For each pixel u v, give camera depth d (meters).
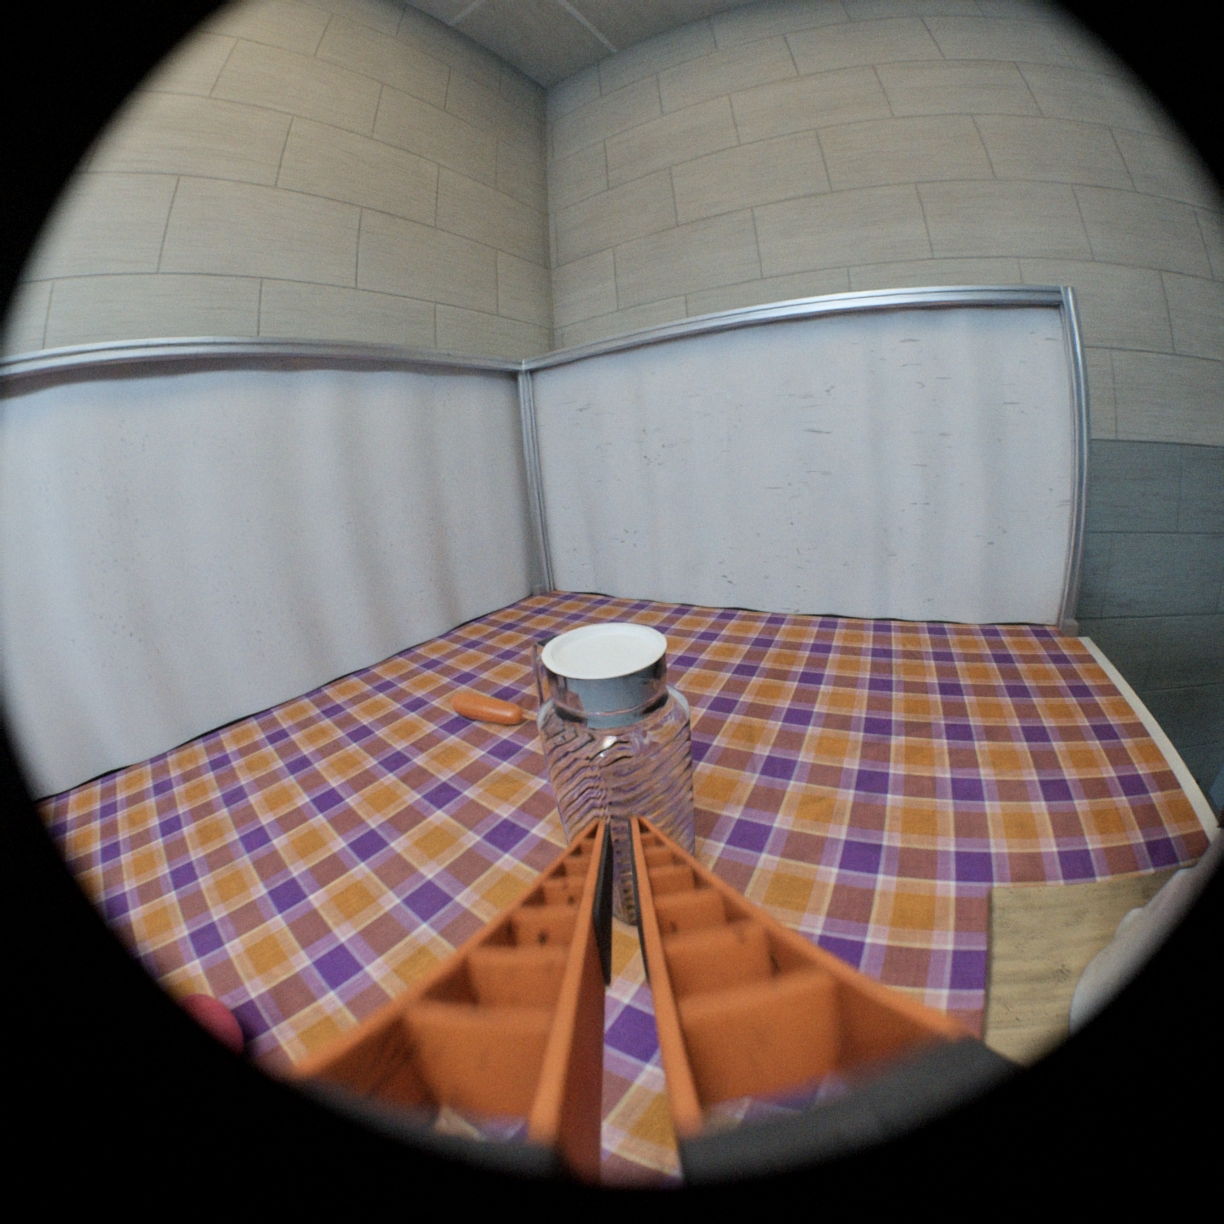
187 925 0.145
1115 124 0.374
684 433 0.966
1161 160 0.326
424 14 0.655
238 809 0.328
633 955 0.236
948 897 0.226
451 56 0.802
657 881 0.065
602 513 1.111
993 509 0.670
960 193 0.714
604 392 1.043
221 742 0.449
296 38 0.397
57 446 0.251
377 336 0.835
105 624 0.327
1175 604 0.586
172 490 0.447
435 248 0.936
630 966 0.226
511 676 0.731
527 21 0.811
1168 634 0.601
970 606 0.714
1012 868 0.225
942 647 0.654
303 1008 0.129
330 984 0.162
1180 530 0.567
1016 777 0.328
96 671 0.300
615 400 1.036
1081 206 0.547
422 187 0.862
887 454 0.762
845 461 0.804
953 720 0.460
